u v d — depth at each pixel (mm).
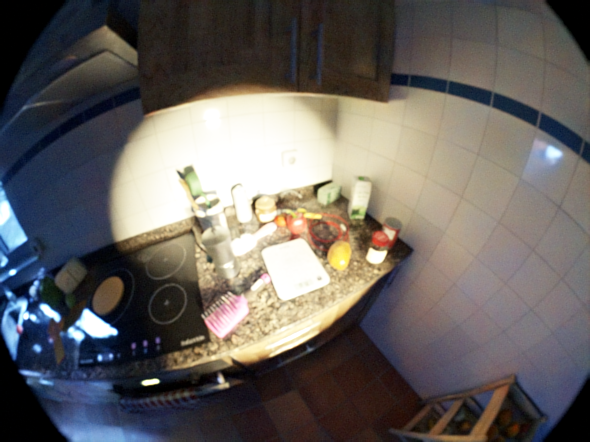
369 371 957
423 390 707
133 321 368
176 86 264
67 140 257
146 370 270
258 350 566
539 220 228
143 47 168
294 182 969
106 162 422
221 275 558
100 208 475
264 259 624
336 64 409
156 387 330
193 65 260
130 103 381
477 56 232
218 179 748
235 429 597
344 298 537
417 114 504
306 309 496
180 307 451
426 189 575
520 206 281
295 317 475
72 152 295
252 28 262
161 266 565
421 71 414
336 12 300
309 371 979
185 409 374
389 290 885
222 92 326
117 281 454
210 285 538
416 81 448
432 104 440
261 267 615
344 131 860
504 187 319
